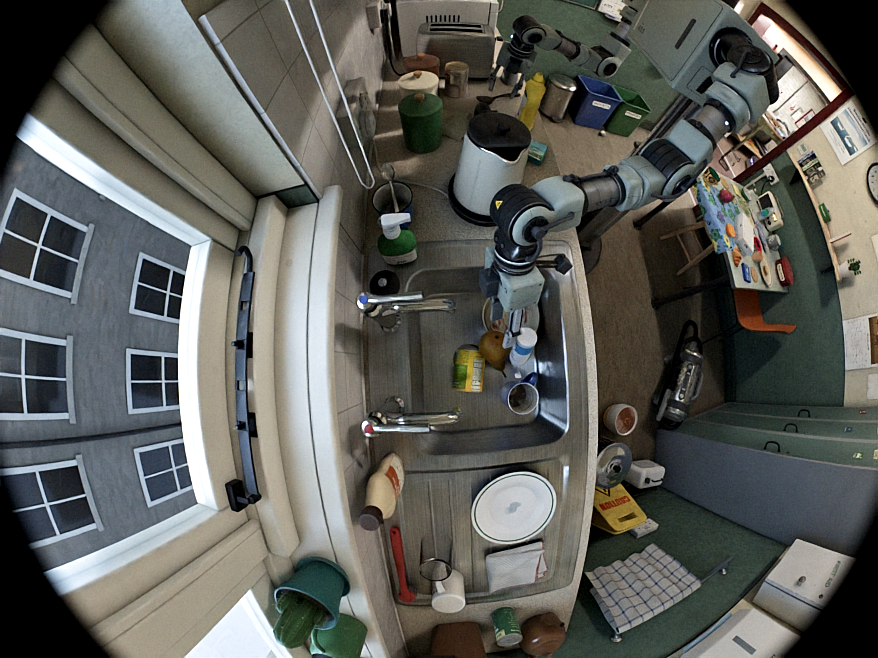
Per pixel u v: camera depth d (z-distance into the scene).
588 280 1.528
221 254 0.262
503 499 0.508
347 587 0.267
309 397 0.318
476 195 0.508
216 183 0.215
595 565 0.770
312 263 0.339
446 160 0.622
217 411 0.242
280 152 0.235
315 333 0.326
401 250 0.499
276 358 0.320
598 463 0.932
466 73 0.571
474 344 0.718
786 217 0.681
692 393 1.175
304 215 0.349
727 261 0.804
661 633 0.262
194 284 0.232
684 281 1.546
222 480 0.220
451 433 0.669
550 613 0.411
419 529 0.503
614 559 0.764
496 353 0.589
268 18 0.108
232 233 0.280
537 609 0.455
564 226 0.320
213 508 0.195
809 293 0.591
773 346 0.949
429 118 0.501
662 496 1.122
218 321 0.261
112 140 0.060
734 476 0.673
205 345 0.235
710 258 1.556
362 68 0.454
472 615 0.455
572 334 0.560
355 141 0.425
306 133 0.272
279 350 0.322
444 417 0.394
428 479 0.522
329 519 0.290
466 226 0.594
